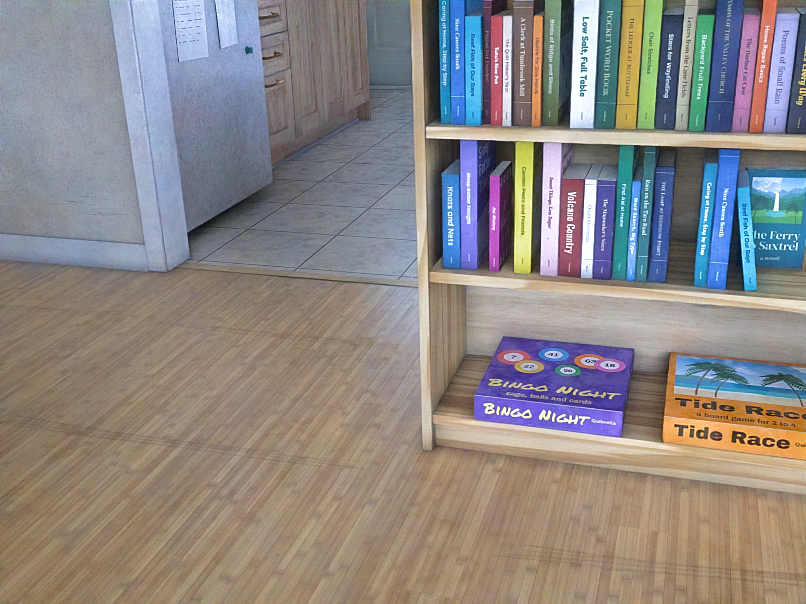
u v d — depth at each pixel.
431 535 1.516
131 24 2.481
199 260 2.857
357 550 1.486
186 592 1.404
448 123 1.539
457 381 1.857
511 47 1.456
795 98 1.361
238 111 3.251
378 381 2.044
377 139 4.453
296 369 2.115
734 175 1.426
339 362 2.142
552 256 1.570
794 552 1.445
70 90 2.631
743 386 1.681
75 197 2.766
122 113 2.608
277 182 3.736
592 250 1.547
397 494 1.630
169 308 2.492
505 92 1.486
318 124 4.242
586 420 1.637
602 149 1.728
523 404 1.663
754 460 1.571
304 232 3.092
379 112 5.125
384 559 1.462
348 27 4.499
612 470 1.679
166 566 1.464
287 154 4.097
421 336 1.673
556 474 1.673
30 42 2.612
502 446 1.737
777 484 1.597
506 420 1.686
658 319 1.820
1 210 2.871
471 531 1.523
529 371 1.767
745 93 1.387
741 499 1.582
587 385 1.705
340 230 3.100
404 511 1.581
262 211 3.347
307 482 1.675
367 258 2.823
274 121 3.796
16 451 1.813
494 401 1.679
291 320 2.386
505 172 1.590
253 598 1.386
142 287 2.651
